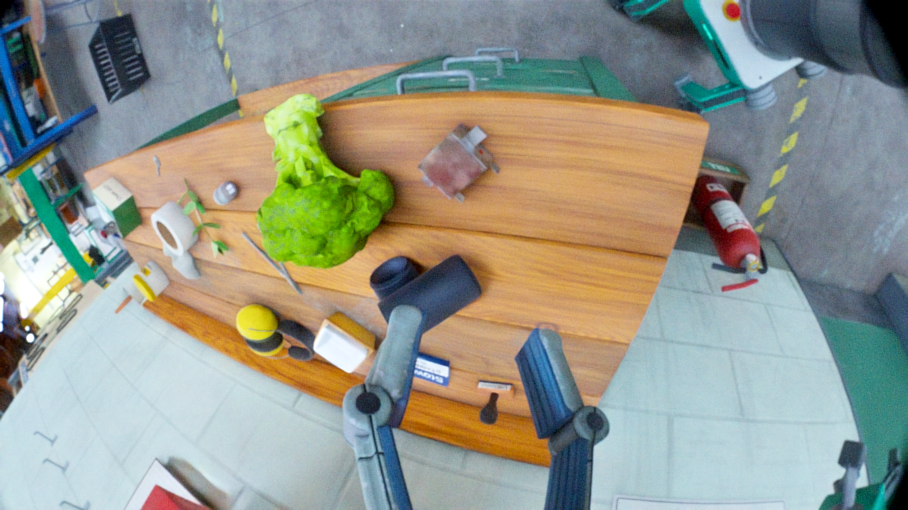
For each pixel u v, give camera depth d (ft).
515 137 0.896
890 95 1.044
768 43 1.095
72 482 1.475
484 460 1.838
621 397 2.005
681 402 1.866
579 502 0.263
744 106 2.310
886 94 1.083
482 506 1.619
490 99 0.850
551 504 0.301
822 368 1.633
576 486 0.278
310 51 3.624
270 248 0.925
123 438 1.929
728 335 2.173
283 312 2.162
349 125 1.045
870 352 1.842
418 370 1.899
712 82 2.342
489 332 1.518
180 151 1.435
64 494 1.356
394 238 1.328
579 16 2.502
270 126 0.948
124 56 3.881
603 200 0.921
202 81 4.400
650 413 1.867
